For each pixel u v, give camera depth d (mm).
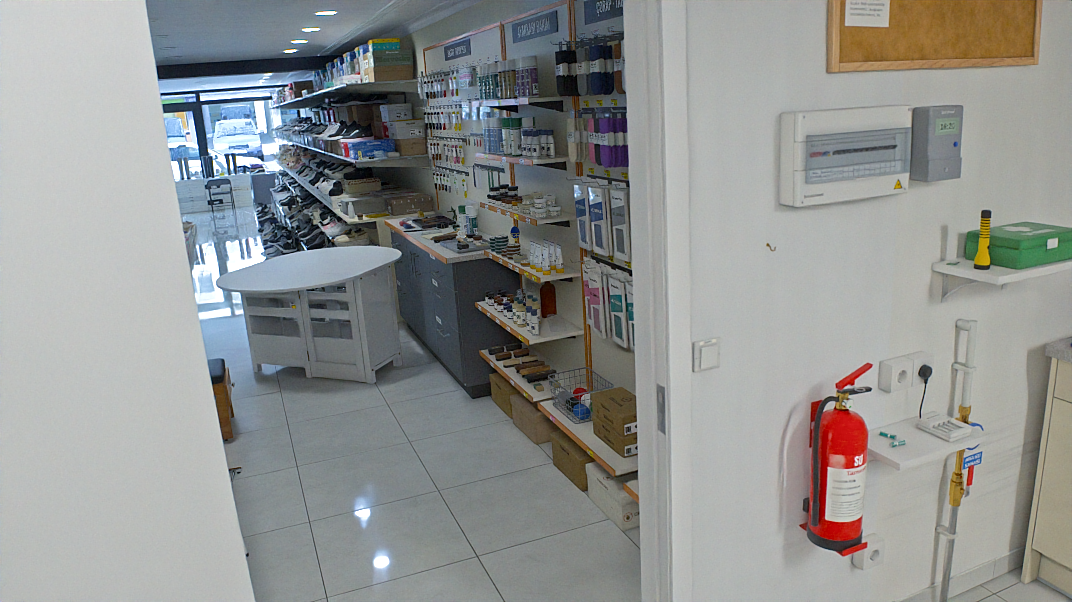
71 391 1211
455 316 4502
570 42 3266
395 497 3523
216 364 4333
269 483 3728
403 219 5851
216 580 1460
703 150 1795
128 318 1273
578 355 3910
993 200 2217
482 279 4478
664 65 1693
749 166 1855
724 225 1864
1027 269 2027
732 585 2149
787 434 2099
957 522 2493
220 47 6780
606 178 3299
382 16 5367
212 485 1433
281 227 10329
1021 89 2164
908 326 2191
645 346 1966
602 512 3282
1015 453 2535
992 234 2094
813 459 2010
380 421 4395
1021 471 2573
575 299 3833
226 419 4221
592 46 3051
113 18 1196
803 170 1831
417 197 6220
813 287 2017
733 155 1830
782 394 2059
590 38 3033
